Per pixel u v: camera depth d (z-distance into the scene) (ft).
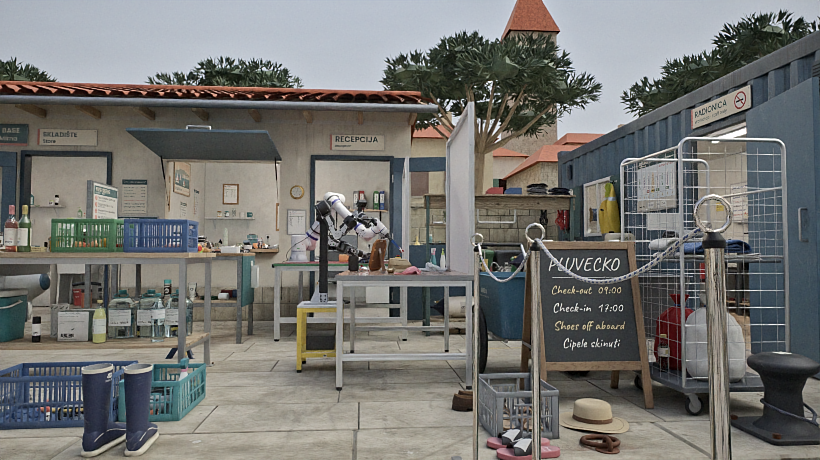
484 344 12.265
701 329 10.197
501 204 19.763
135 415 7.895
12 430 9.009
